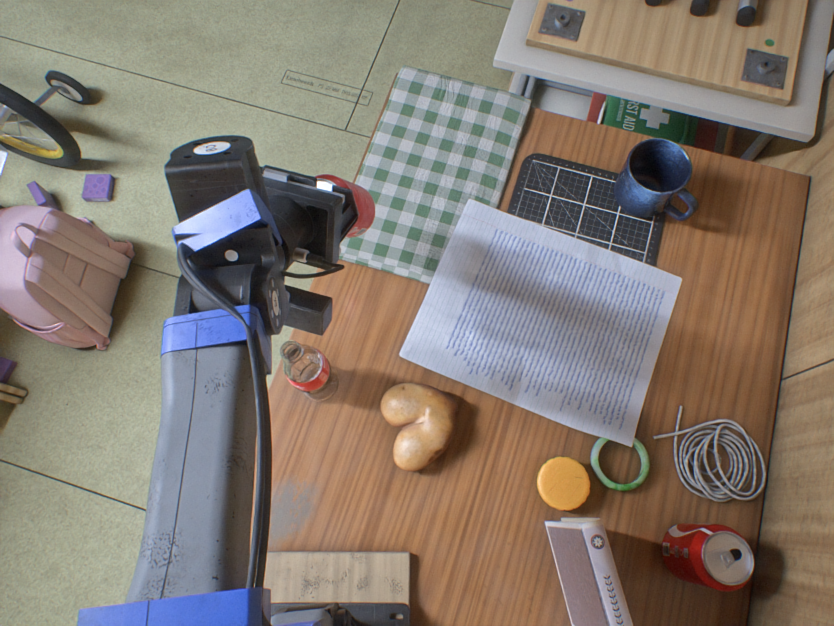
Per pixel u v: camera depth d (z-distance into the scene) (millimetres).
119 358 1662
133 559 1501
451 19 2005
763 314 836
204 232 436
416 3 2028
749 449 780
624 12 957
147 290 1723
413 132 929
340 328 839
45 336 1540
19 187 1833
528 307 841
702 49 933
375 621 703
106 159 1859
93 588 1482
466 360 822
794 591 651
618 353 818
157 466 353
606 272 855
